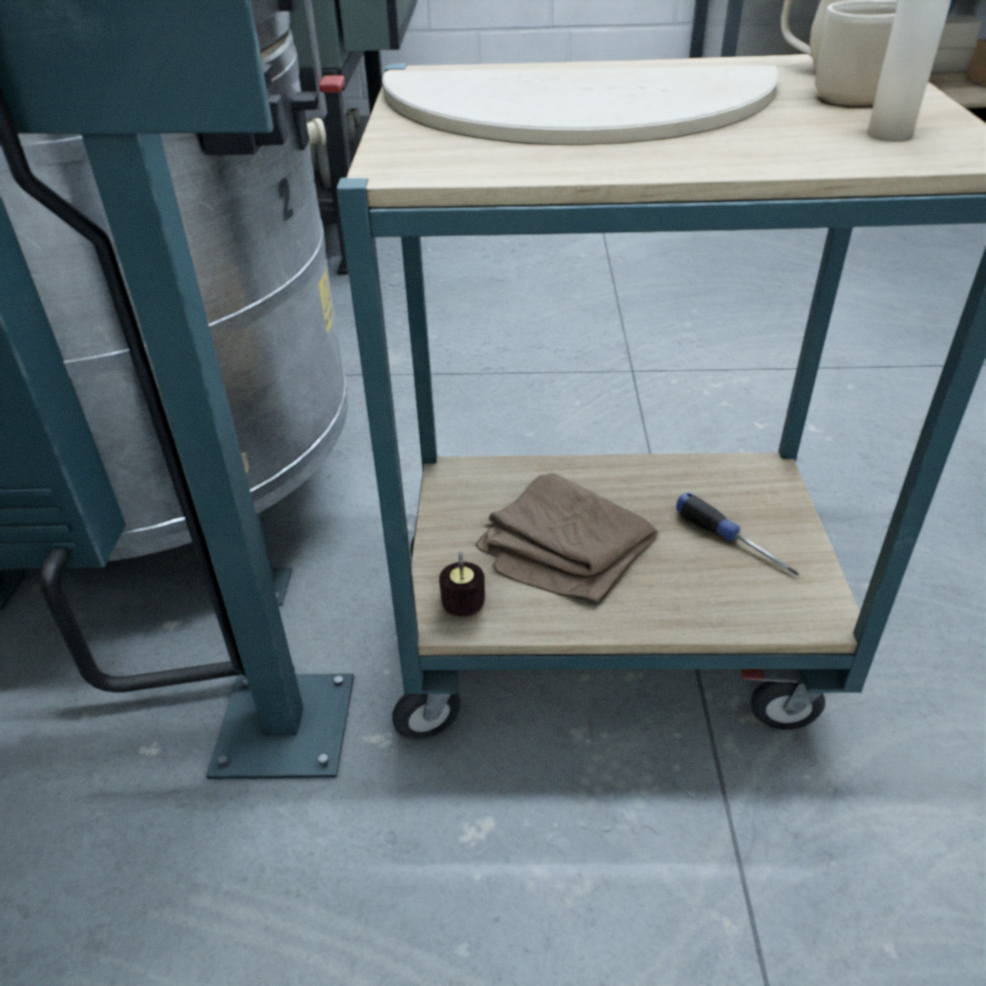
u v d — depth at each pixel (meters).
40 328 1.067
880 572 1.046
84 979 1.040
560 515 1.299
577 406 1.955
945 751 1.250
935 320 2.218
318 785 1.227
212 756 1.260
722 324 2.231
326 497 1.724
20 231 1.019
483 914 1.084
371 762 1.254
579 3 3.264
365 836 1.167
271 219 1.222
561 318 2.277
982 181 0.759
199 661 1.407
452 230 0.784
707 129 0.861
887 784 1.211
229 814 1.197
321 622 1.466
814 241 2.607
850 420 1.888
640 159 0.806
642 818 1.178
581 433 1.874
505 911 1.086
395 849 1.151
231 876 1.129
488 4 3.269
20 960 1.059
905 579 1.515
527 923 1.074
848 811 1.181
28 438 1.089
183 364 0.901
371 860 1.141
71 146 0.989
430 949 1.053
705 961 1.037
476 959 1.043
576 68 1.058
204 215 1.123
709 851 1.141
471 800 1.204
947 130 0.841
